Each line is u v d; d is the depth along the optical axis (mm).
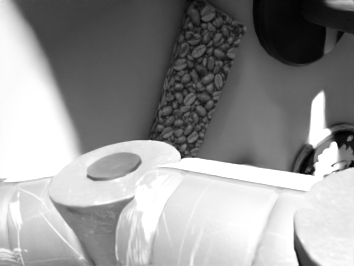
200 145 253
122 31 187
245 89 249
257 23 209
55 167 230
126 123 229
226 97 247
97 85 202
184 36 191
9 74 182
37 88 190
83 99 205
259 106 265
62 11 173
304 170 330
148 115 232
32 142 210
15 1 168
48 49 180
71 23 176
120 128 230
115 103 216
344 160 338
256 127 279
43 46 179
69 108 205
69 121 211
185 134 240
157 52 203
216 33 196
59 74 189
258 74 244
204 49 201
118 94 212
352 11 172
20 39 175
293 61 234
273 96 264
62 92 197
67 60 186
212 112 237
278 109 275
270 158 313
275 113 277
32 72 184
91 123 219
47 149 218
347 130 318
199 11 184
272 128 287
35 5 170
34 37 176
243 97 253
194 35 192
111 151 51
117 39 189
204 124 240
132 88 213
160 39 198
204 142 268
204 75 214
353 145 333
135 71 206
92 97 206
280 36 216
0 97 187
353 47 260
